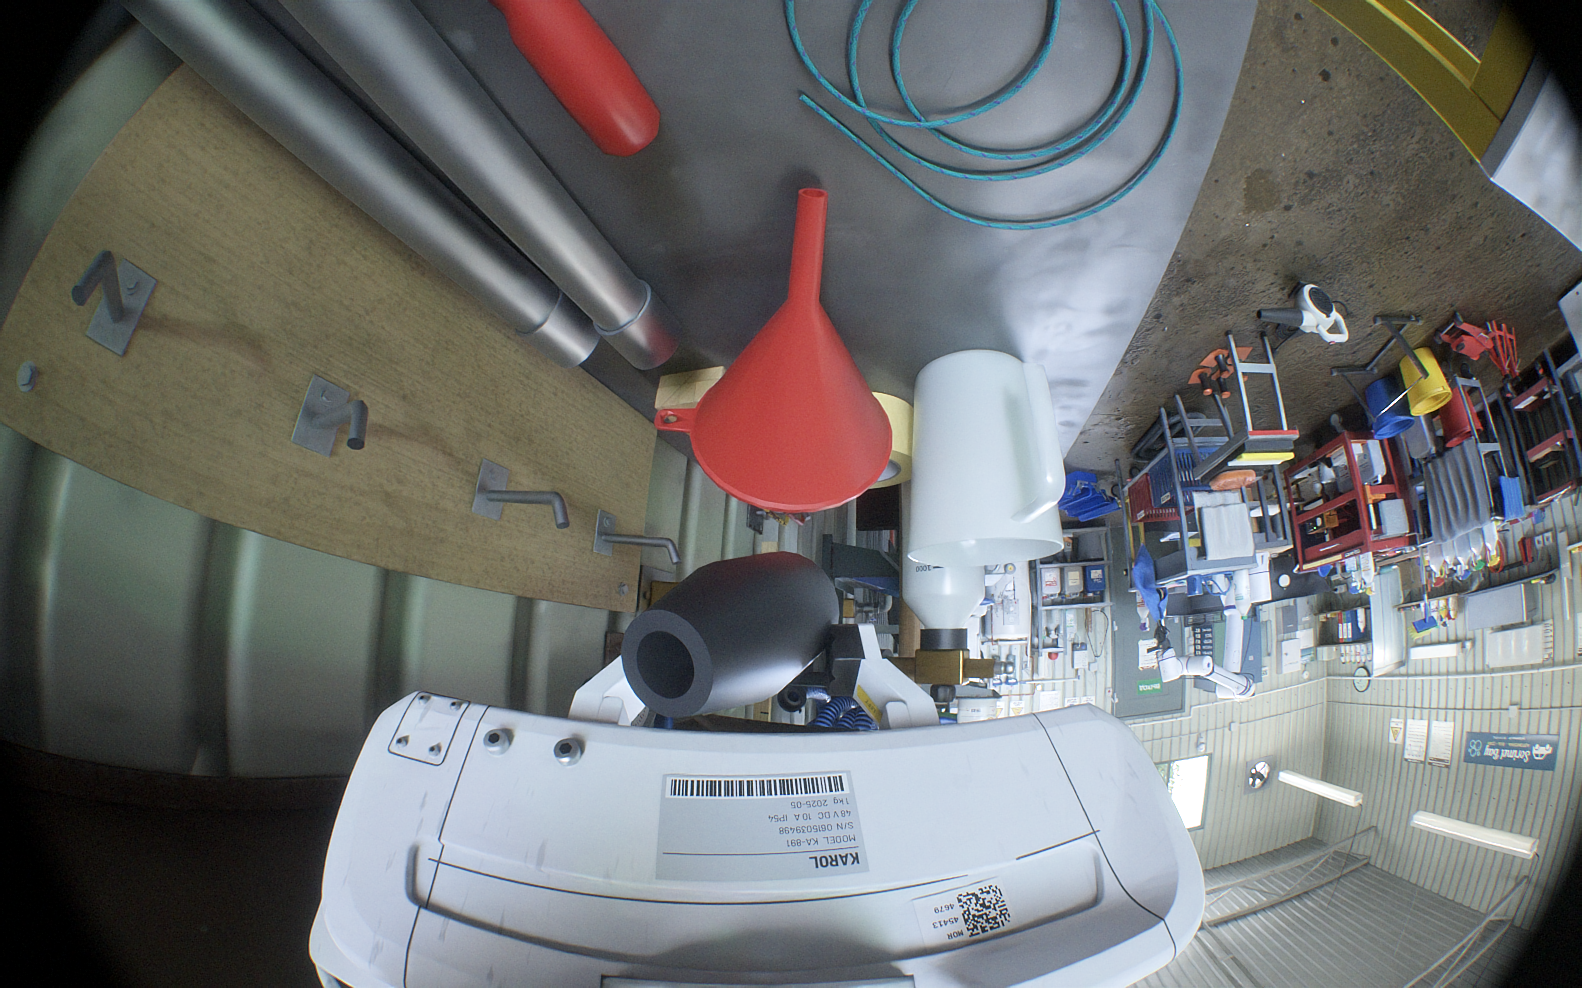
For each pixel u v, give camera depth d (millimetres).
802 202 197
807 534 1073
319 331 151
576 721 96
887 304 286
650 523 490
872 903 67
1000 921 62
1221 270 1070
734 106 158
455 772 75
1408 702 1657
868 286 271
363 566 192
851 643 139
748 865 71
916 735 101
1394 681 1922
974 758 95
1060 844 73
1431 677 1418
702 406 318
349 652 175
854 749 97
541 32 97
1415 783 1226
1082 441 2472
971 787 88
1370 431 1507
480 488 262
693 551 577
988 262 241
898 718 113
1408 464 1244
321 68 82
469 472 256
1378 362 1147
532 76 130
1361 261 755
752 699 109
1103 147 153
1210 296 1196
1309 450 2181
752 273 264
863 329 314
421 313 214
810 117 164
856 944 60
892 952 58
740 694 101
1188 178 152
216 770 81
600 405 389
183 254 66
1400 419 1125
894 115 160
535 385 314
